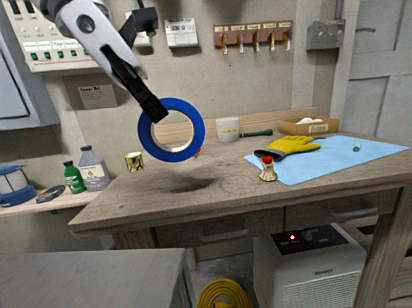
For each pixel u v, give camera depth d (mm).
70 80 695
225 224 388
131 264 209
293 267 509
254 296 888
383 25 898
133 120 774
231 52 734
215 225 385
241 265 1058
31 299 181
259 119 823
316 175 358
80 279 197
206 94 776
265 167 349
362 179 331
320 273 527
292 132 693
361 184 334
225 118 775
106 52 207
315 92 835
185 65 728
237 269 1036
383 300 572
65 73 642
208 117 811
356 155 438
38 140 753
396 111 1071
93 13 192
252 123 825
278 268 510
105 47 208
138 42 657
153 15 234
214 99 788
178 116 793
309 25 736
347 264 530
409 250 1043
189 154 304
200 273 1035
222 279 973
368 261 543
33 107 627
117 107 749
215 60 736
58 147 772
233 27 691
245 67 760
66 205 665
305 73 800
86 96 718
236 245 1094
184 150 300
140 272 198
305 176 358
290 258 527
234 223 390
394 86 1001
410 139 1153
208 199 316
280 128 792
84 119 748
